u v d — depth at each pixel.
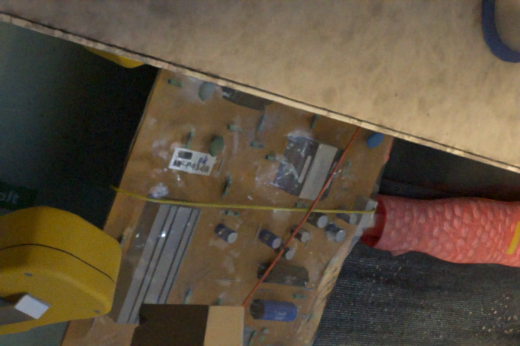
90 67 0.611
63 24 0.276
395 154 0.819
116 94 0.630
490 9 0.386
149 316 0.145
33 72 0.589
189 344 0.138
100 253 0.513
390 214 0.784
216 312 0.147
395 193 0.814
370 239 0.815
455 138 0.404
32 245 0.492
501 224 0.875
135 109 0.643
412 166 0.838
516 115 0.425
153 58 0.299
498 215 0.870
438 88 0.386
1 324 0.535
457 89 0.394
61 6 0.274
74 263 0.497
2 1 0.263
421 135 0.390
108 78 0.622
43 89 0.597
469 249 0.855
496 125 0.418
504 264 0.916
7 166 0.600
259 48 0.323
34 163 0.611
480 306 0.953
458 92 0.395
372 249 0.821
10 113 0.589
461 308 0.934
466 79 0.395
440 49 0.379
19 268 0.488
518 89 0.419
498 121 0.418
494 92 0.409
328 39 0.341
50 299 0.516
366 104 0.364
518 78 0.416
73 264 0.497
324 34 0.339
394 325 0.877
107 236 0.520
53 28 0.275
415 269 0.867
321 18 0.336
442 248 0.837
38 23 0.273
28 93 0.591
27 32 0.577
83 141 0.627
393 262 0.845
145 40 0.295
